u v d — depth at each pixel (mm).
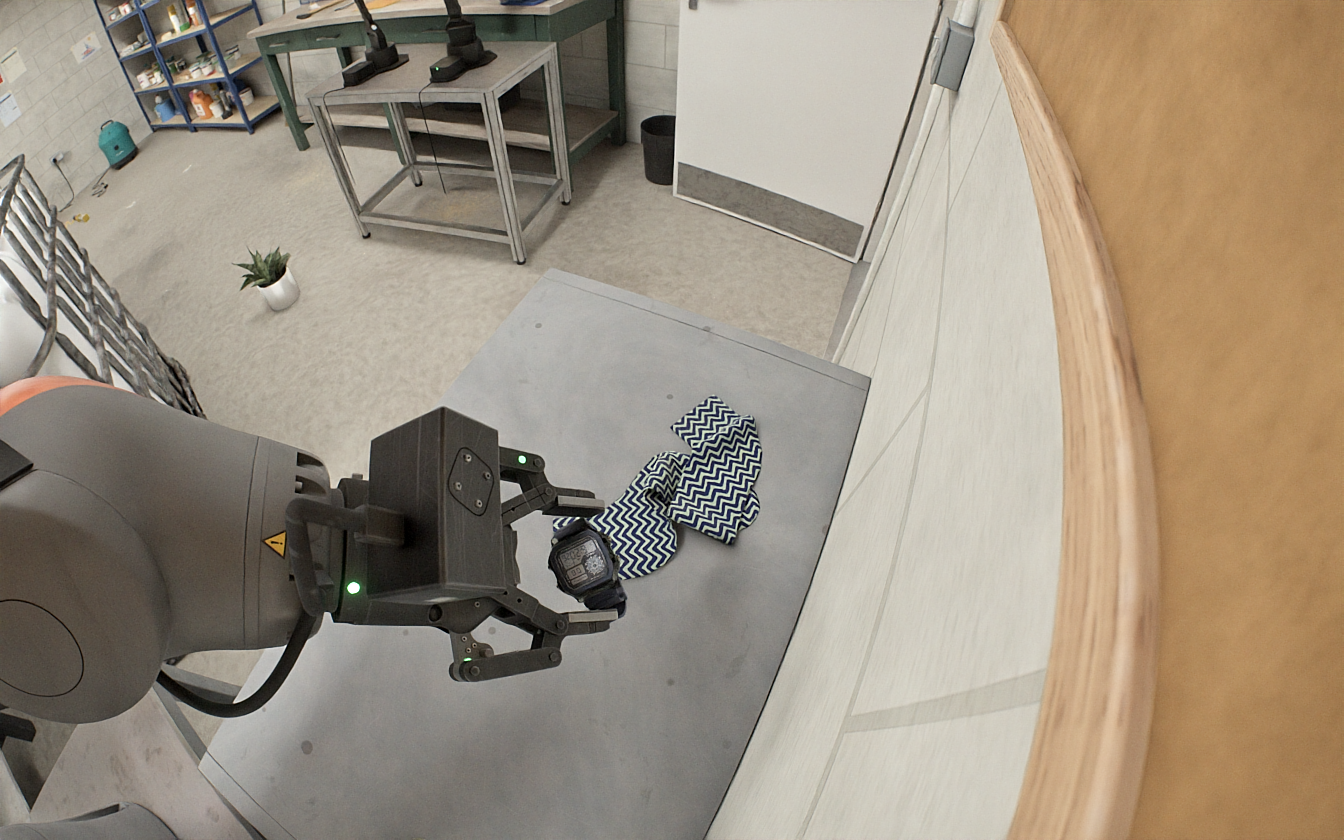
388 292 2005
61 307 786
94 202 2991
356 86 1556
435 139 2732
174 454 165
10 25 1608
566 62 2360
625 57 2223
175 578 152
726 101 1806
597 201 2304
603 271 2036
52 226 895
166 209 2644
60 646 99
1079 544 77
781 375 615
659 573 490
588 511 347
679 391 603
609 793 384
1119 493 70
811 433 572
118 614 119
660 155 2230
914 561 231
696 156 2077
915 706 160
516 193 2359
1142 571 60
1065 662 67
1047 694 68
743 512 520
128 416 154
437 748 399
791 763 266
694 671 441
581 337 648
